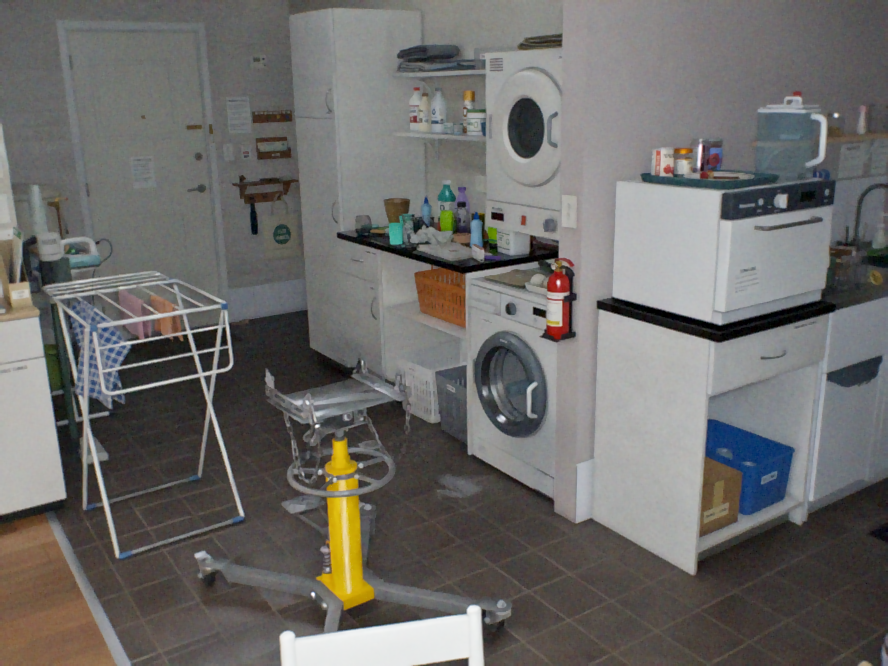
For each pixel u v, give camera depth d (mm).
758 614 2783
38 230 4543
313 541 3290
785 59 3478
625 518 3251
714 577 2995
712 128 3327
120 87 5618
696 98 3241
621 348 3114
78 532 3395
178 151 5914
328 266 4979
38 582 3055
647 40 3040
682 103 3206
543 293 3436
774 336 2931
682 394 2907
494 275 3739
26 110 5342
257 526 3411
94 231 5724
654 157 2945
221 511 3539
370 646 1442
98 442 4165
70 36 5391
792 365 3029
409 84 4805
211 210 6132
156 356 5609
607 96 2993
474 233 4165
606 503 3328
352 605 2771
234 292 6350
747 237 2736
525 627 2742
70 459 4072
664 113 3165
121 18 5529
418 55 4470
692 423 2892
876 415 3443
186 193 6007
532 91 3287
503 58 3461
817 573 3005
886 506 3461
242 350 5709
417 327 4630
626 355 3099
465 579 3015
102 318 3140
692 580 2979
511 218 3587
